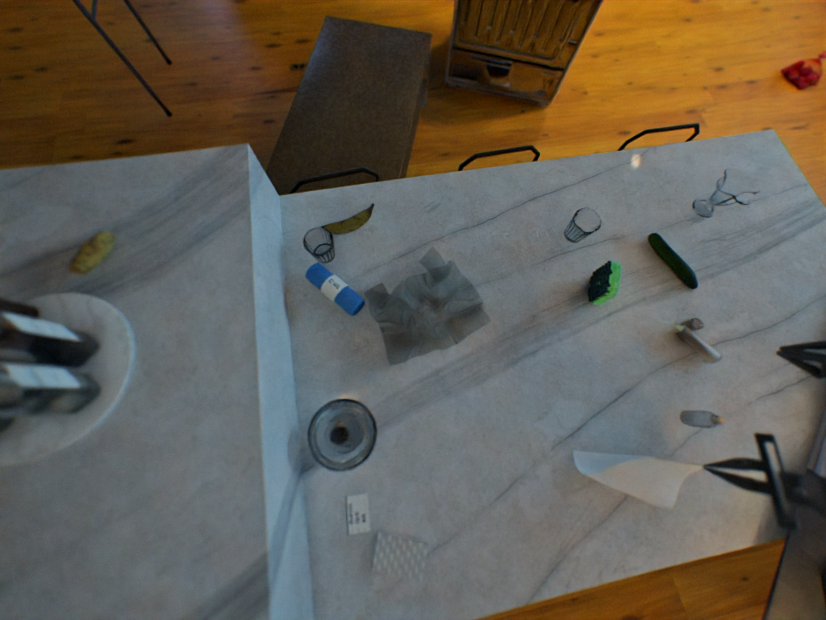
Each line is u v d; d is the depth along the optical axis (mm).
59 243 707
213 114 2159
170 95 2191
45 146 2024
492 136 2207
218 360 648
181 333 660
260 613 531
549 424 848
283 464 686
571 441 837
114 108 2136
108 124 2096
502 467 812
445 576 738
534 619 1416
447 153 2146
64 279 684
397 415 838
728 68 2510
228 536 560
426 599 724
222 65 2293
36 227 716
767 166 1141
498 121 2250
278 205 994
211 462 593
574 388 878
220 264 709
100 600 529
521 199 1053
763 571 1514
